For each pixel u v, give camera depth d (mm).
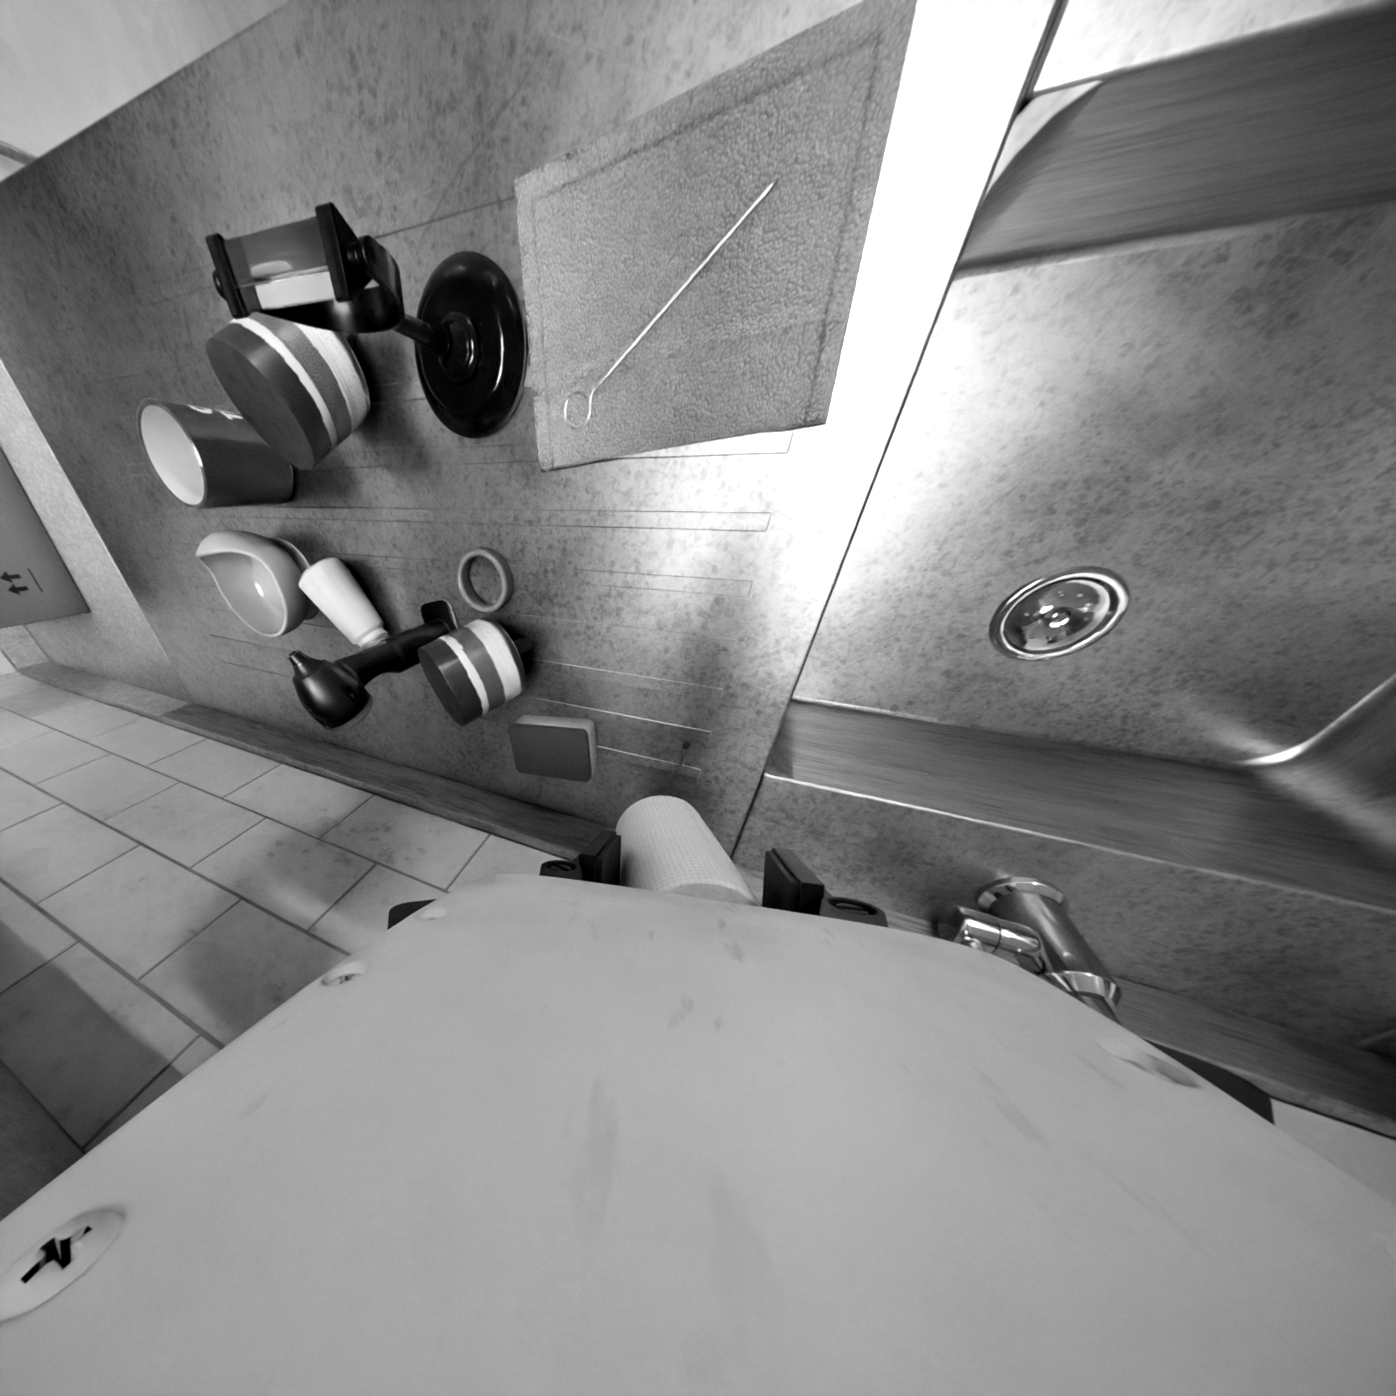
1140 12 157
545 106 230
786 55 190
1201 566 336
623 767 449
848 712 493
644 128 218
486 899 73
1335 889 271
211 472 360
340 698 313
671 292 245
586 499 325
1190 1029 313
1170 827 324
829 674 490
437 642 364
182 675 765
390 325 227
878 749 423
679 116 211
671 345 257
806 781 375
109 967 374
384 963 51
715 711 373
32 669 966
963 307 319
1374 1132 277
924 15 174
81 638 867
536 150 240
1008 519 367
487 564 389
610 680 399
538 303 273
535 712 460
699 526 302
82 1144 272
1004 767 395
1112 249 282
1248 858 294
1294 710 356
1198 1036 309
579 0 207
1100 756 410
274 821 541
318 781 613
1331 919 271
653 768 434
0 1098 251
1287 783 360
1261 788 364
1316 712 351
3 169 505
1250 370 284
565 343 278
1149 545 342
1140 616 364
